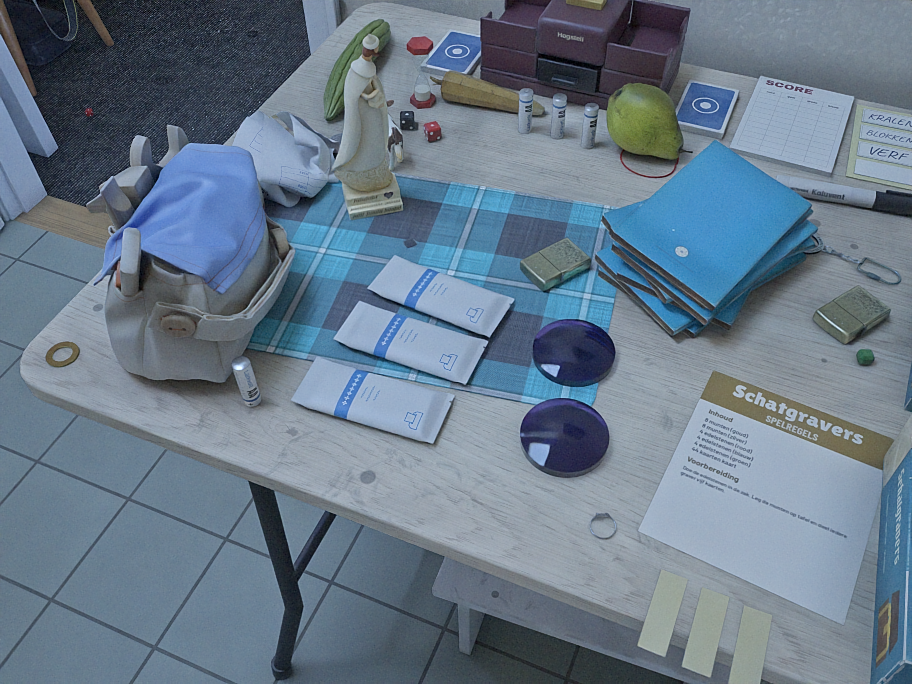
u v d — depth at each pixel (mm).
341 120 971
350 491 661
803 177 895
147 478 1537
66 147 2167
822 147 917
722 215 766
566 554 625
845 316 752
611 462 674
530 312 776
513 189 889
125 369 742
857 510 643
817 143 922
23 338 1756
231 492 1516
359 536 1457
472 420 702
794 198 786
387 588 1396
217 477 1536
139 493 1517
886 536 610
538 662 1316
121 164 2119
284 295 794
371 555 1434
